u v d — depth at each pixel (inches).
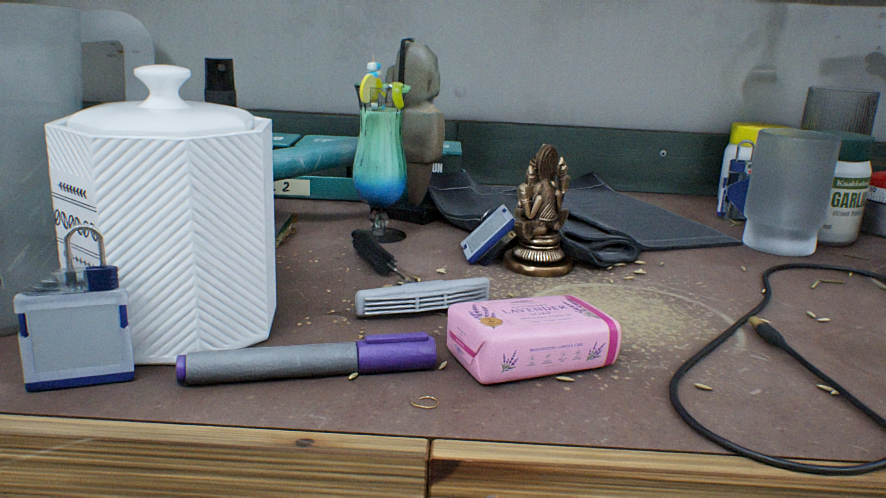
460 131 35.29
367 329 18.75
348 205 30.80
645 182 35.77
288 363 15.73
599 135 35.16
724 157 33.62
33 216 23.33
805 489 13.41
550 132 35.18
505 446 13.89
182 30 34.82
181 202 15.22
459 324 16.78
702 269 24.81
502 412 15.10
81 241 15.72
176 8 34.53
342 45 34.82
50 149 15.74
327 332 18.46
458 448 13.75
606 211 31.28
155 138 14.77
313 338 18.08
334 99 35.58
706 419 15.22
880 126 35.24
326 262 23.63
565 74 34.93
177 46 35.04
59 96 35.90
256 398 15.16
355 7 34.30
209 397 15.11
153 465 13.64
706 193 35.85
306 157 26.28
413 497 13.69
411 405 15.19
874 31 33.98
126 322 15.19
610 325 16.84
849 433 14.96
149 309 15.82
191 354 15.42
